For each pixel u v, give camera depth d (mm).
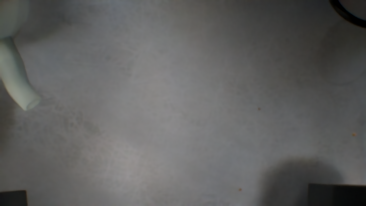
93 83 210
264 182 274
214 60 226
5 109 202
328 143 277
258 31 226
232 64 230
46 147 217
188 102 232
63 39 197
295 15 229
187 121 236
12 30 144
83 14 195
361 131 282
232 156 257
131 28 204
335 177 293
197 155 249
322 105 262
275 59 237
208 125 242
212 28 217
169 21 209
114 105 219
